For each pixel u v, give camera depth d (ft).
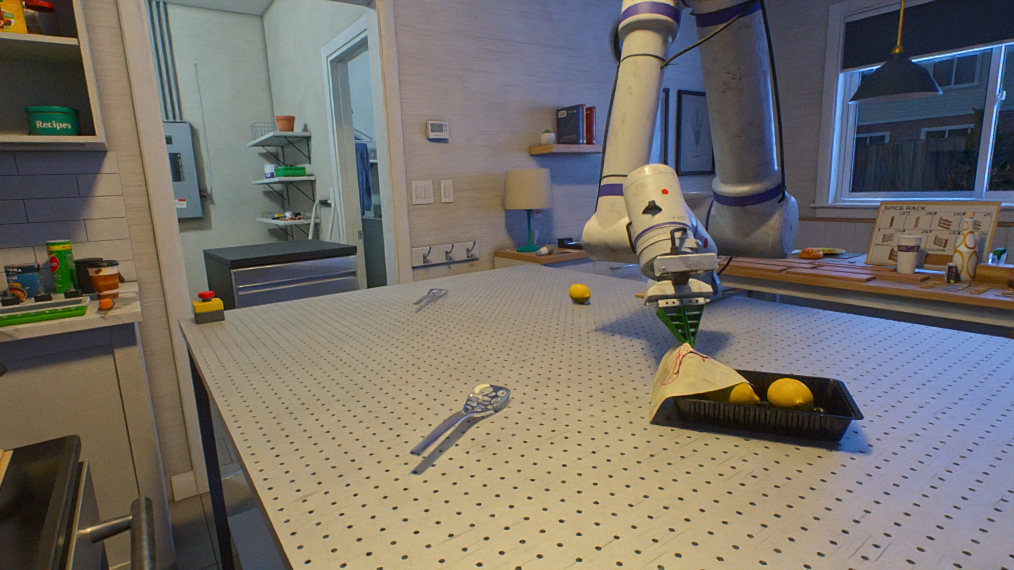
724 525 1.675
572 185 10.363
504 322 4.251
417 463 2.132
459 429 2.414
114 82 6.096
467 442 2.289
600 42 10.288
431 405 2.694
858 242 11.192
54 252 5.657
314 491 1.964
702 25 3.550
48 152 5.841
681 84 11.837
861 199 11.395
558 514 1.766
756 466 2.004
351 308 4.995
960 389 2.613
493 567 1.535
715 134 3.933
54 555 1.515
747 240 4.176
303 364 3.424
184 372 6.857
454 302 5.063
